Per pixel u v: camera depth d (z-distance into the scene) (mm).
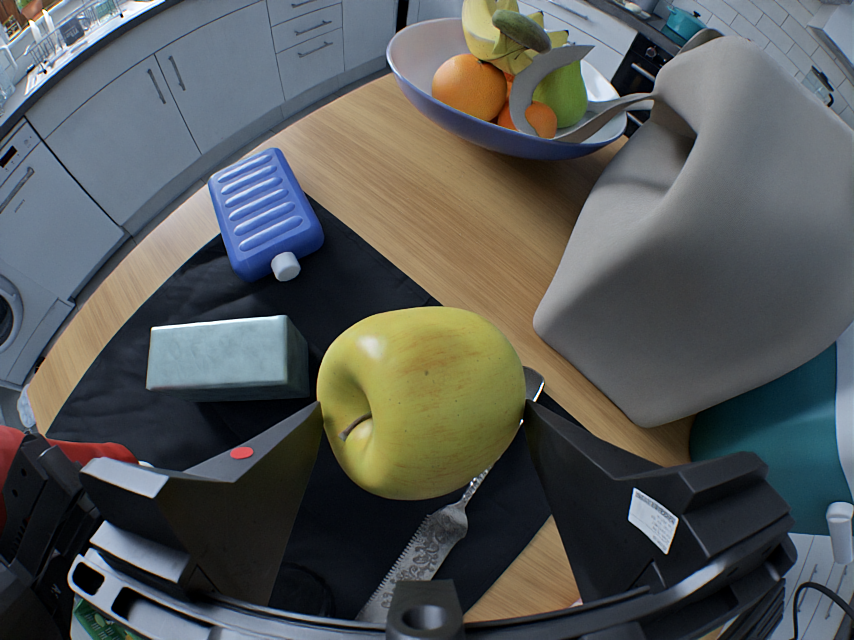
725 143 91
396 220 293
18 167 471
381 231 287
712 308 144
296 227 246
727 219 106
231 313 247
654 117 205
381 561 198
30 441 58
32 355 883
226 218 243
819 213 74
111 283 241
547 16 1001
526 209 315
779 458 143
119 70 615
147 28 582
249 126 1379
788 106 66
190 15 671
